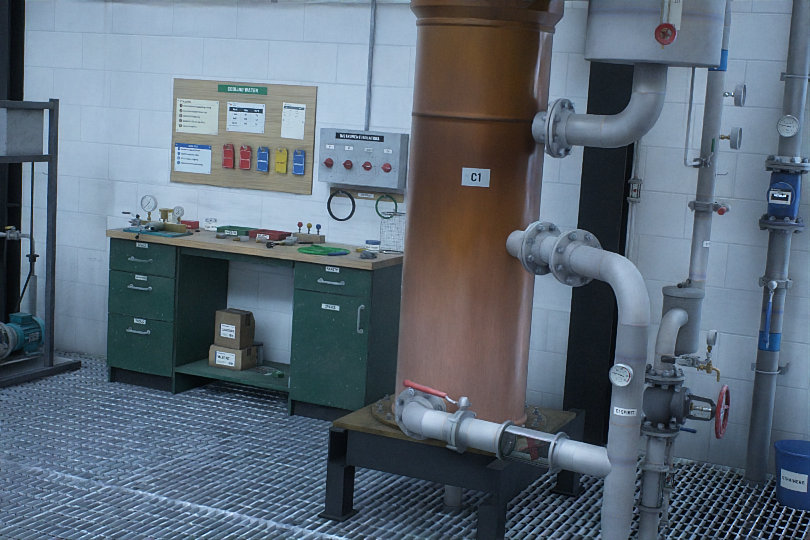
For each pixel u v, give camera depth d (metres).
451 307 4.916
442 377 4.961
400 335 5.140
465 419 4.599
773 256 5.768
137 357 6.993
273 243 6.576
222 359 6.955
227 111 7.200
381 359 6.527
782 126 5.621
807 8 5.596
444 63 4.824
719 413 4.694
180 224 6.916
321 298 6.442
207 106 7.256
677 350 5.034
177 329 6.890
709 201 5.228
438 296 4.932
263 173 7.141
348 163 6.782
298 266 6.482
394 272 6.552
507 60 4.780
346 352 6.411
